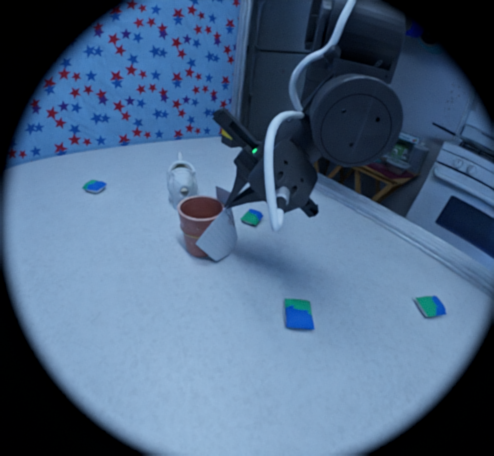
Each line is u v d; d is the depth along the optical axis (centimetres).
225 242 33.9
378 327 28.5
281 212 14.3
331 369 23.4
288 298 30.8
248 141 25.3
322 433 18.1
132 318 25.2
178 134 80.5
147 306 26.8
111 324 24.1
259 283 32.3
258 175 17.0
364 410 20.0
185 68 69.5
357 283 34.7
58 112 53.8
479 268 38.4
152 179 53.9
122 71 58.9
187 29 62.9
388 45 15.6
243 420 18.6
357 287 34.0
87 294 26.6
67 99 53.6
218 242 32.7
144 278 30.2
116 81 59.4
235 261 35.2
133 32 54.7
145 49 59.3
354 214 52.9
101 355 21.1
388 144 15.0
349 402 20.7
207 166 64.7
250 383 21.4
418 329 28.6
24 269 27.3
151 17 55.0
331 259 38.6
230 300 29.3
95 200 43.6
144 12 53.0
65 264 29.7
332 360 24.3
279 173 17.2
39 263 28.8
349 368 23.7
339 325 28.2
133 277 30.0
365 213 52.4
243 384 21.3
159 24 57.5
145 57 60.6
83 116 58.7
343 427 18.6
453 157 107.2
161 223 40.5
